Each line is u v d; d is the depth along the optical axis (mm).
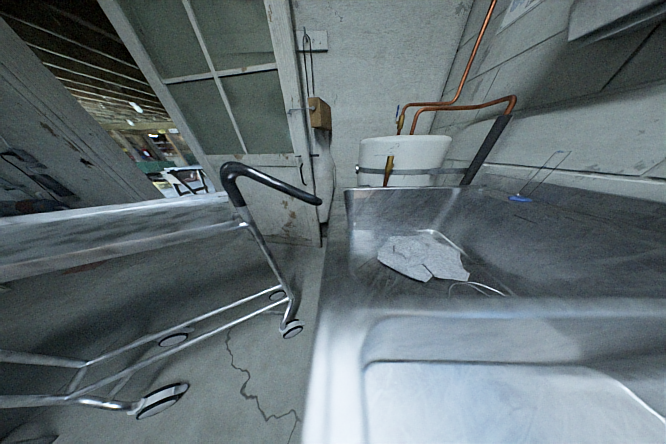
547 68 434
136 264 1366
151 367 706
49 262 210
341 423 91
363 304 160
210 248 1570
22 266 200
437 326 169
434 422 229
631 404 241
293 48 637
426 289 445
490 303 158
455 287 449
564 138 403
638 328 162
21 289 1135
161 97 860
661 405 230
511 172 527
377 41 747
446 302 160
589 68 361
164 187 4398
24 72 912
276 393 622
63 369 706
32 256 237
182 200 488
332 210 407
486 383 266
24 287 1151
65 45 1445
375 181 785
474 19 664
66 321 909
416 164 678
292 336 803
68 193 1297
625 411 235
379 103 909
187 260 1402
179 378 670
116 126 4694
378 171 743
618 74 326
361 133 1017
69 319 920
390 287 454
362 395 102
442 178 883
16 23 1226
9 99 925
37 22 1108
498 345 214
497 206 476
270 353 746
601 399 247
